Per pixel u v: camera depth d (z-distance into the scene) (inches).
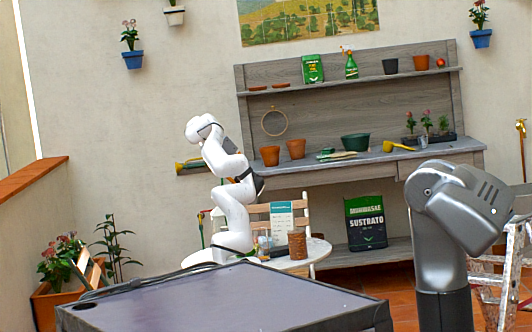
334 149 249.91
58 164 242.42
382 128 253.38
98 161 255.93
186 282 102.90
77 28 251.00
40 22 250.73
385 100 252.35
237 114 254.38
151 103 253.85
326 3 250.21
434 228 44.67
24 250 205.56
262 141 253.69
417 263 45.29
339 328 84.63
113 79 252.91
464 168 45.59
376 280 250.84
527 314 209.32
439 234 44.65
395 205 258.05
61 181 248.29
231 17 250.83
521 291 226.42
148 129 254.81
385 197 257.73
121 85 253.14
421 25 251.39
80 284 216.52
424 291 45.10
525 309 179.77
